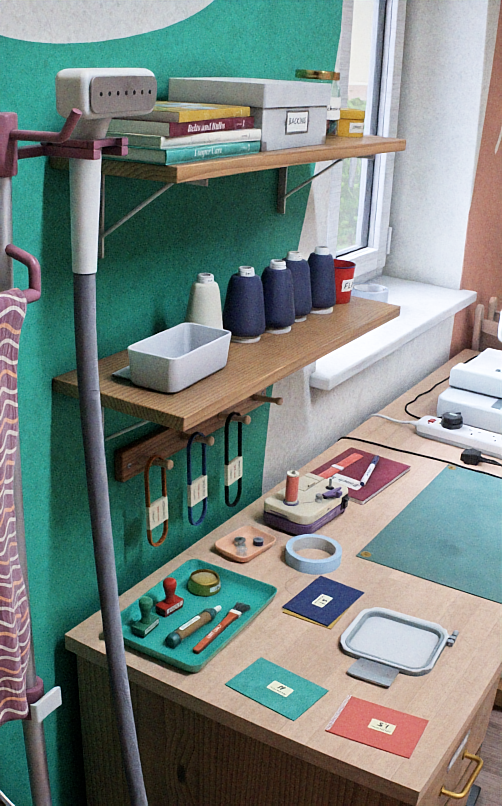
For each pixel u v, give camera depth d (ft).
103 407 4.287
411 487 6.108
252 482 5.898
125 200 4.125
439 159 8.444
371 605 4.772
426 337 8.170
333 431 6.837
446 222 8.601
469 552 5.311
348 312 5.205
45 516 4.176
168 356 4.181
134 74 2.763
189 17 4.165
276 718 3.900
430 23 8.062
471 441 6.679
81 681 4.503
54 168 3.635
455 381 7.290
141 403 3.760
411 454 6.611
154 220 4.350
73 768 4.862
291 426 6.194
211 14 4.304
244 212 5.029
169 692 4.101
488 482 6.209
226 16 4.414
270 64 4.877
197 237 4.697
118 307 4.279
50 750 4.629
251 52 4.689
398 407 7.467
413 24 8.152
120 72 2.702
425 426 6.863
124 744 3.727
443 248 8.698
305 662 4.291
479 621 4.656
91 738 4.621
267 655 4.331
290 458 6.303
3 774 4.314
